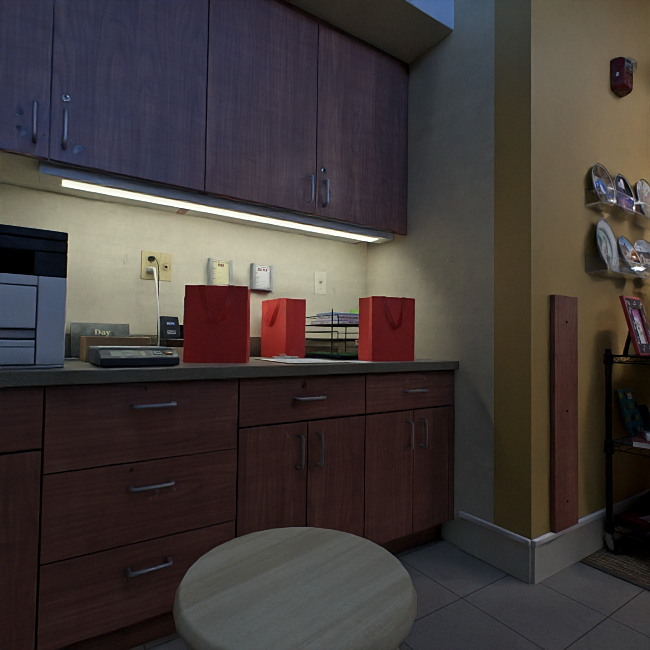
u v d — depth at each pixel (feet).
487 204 5.495
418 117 6.574
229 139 5.018
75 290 5.056
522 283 5.060
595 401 5.777
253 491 4.170
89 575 3.383
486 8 5.595
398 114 6.541
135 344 4.553
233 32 5.070
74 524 3.333
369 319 5.449
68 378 3.261
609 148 6.145
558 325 5.161
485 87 5.572
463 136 5.847
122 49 4.391
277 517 4.310
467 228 5.746
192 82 4.787
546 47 5.249
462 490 5.691
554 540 5.074
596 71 5.966
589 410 5.680
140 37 4.490
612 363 5.652
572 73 5.592
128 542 3.544
